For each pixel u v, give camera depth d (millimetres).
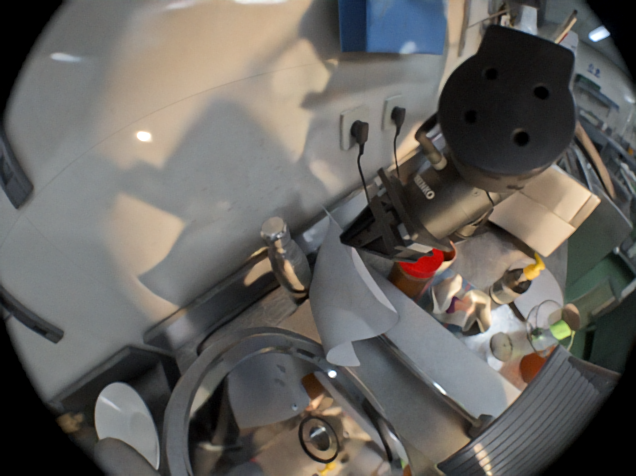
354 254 284
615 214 504
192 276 323
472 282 417
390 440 150
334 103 334
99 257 183
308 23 216
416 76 452
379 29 203
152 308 287
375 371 266
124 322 250
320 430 136
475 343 321
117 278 215
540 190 355
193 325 354
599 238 649
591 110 1633
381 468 110
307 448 108
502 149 58
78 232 150
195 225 279
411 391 237
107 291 208
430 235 142
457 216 132
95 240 172
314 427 134
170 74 156
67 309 154
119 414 192
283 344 211
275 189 355
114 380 242
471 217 132
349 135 395
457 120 69
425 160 784
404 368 263
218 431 86
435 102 614
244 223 347
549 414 76
